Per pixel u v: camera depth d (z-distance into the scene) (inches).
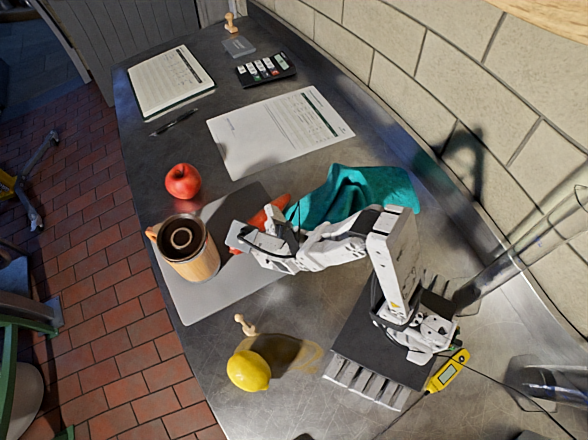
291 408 17.09
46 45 118.35
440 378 16.90
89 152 76.70
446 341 14.46
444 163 22.43
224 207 24.39
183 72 33.21
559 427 15.38
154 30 72.87
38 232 62.42
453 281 19.37
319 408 17.05
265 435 16.16
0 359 48.65
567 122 11.97
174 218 19.03
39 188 71.12
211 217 23.96
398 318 13.93
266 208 21.47
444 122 20.70
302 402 17.29
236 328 19.80
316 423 16.54
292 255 15.68
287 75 32.61
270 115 29.59
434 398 16.82
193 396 47.04
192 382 48.37
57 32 77.64
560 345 16.15
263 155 27.03
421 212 23.91
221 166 26.57
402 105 24.22
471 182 20.75
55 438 40.04
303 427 16.42
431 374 17.70
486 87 15.66
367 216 11.61
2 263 47.63
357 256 11.67
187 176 23.23
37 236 63.25
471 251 22.05
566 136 12.47
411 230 11.15
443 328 15.12
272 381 18.02
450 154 21.65
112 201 67.84
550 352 17.06
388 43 21.75
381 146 27.40
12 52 115.70
